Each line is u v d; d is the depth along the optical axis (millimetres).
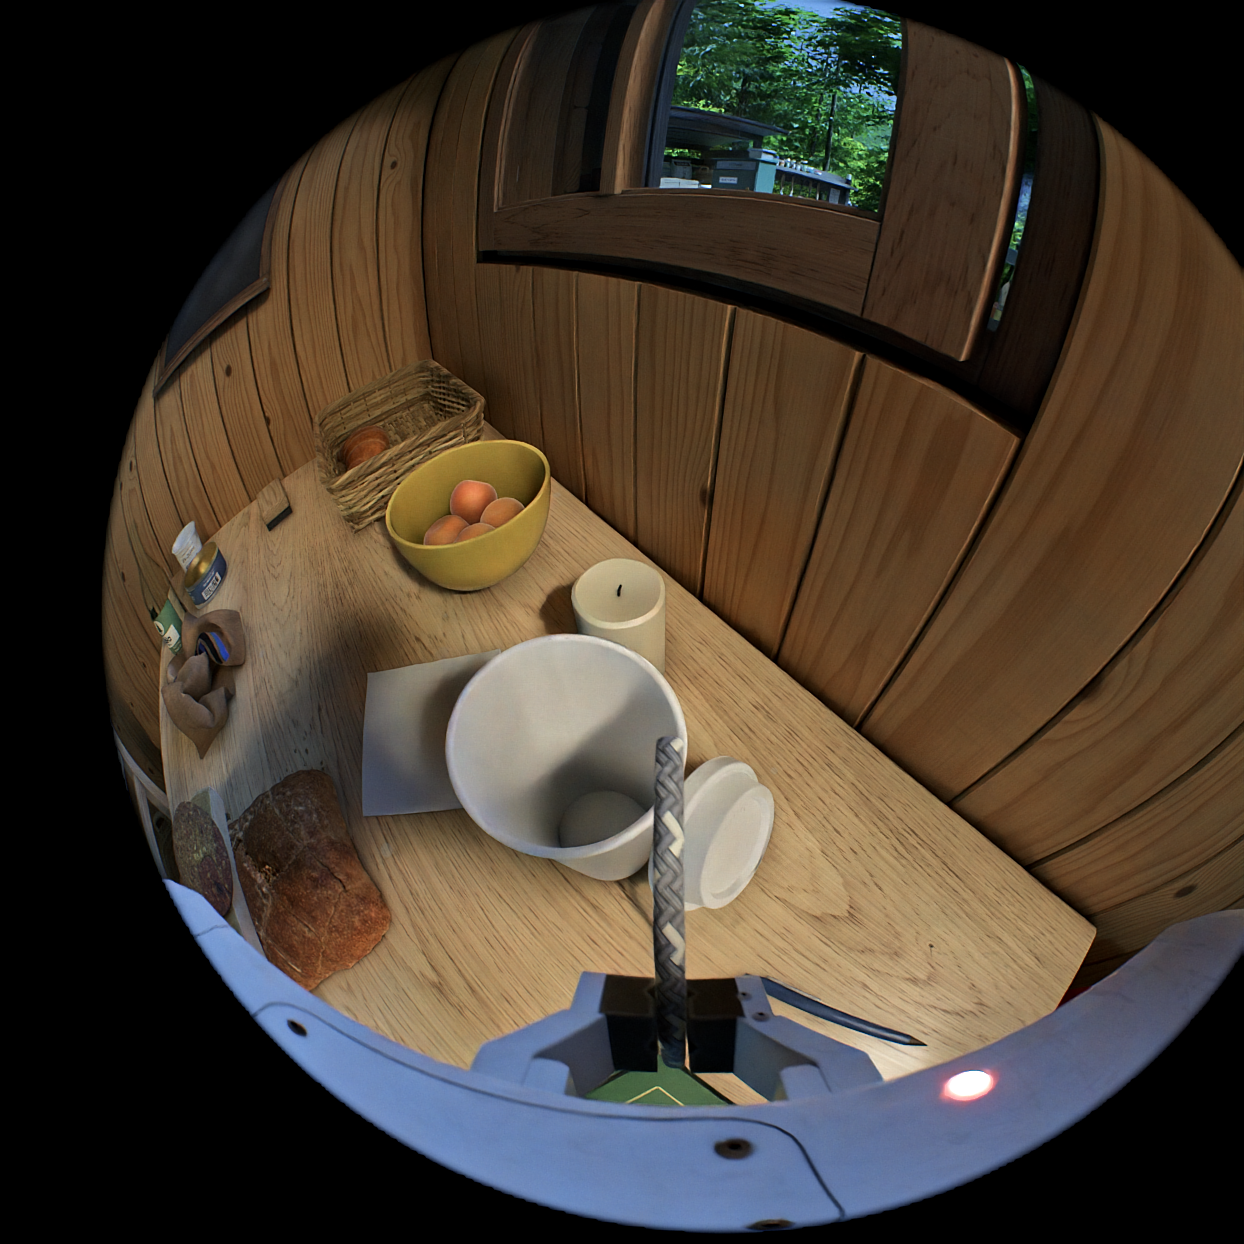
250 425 430
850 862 278
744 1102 161
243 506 494
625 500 425
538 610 385
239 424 405
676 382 298
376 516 426
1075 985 273
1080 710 198
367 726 290
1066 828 233
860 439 227
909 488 221
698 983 71
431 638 353
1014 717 236
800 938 242
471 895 233
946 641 251
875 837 290
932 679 272
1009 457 174
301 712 282
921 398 190
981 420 174
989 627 224
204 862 98
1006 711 238
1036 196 104
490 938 217
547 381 418
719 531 351
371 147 225
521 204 297
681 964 68
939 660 261
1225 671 118
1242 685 109
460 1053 152
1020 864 280
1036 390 169
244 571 366
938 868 275
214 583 327
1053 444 154
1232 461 86
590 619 275
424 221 451
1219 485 96
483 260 413
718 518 344
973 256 131
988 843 286
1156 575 139
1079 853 229
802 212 168
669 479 361
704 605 407
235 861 144
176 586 321
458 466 398
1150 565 140
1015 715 234
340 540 414
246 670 289
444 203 381
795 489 277
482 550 321
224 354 288
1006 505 186
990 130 77
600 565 304
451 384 515
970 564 216
